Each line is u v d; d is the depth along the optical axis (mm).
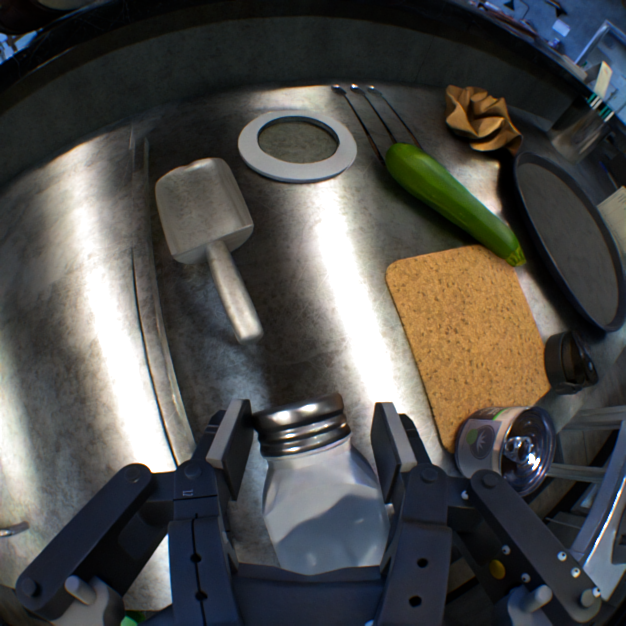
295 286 243
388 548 58
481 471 66
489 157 348
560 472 630
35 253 211
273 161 266
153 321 204
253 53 277
